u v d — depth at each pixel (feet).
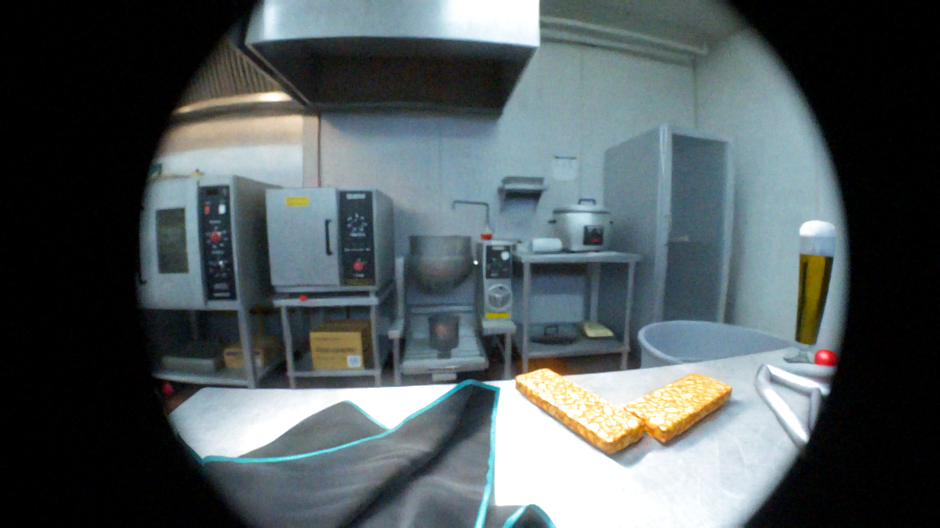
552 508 0.551
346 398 0.936
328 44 6.769
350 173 7.875
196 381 5.220
